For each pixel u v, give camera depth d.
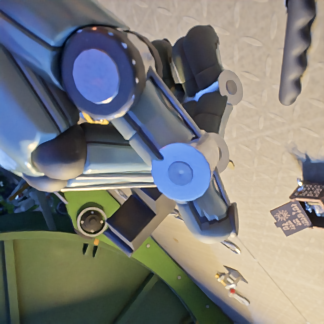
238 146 0.495
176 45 0.143
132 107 0.083
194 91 0.148
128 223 0.744
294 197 0.425
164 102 0.087
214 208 0.094
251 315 1.475
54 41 0.074
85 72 0.078
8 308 1.577
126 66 0.075
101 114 0.083
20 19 0.072
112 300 1.808
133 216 0.751
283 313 1.048
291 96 0.317
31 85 0.080
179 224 1.145
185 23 0.378
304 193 0.418
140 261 1.770
